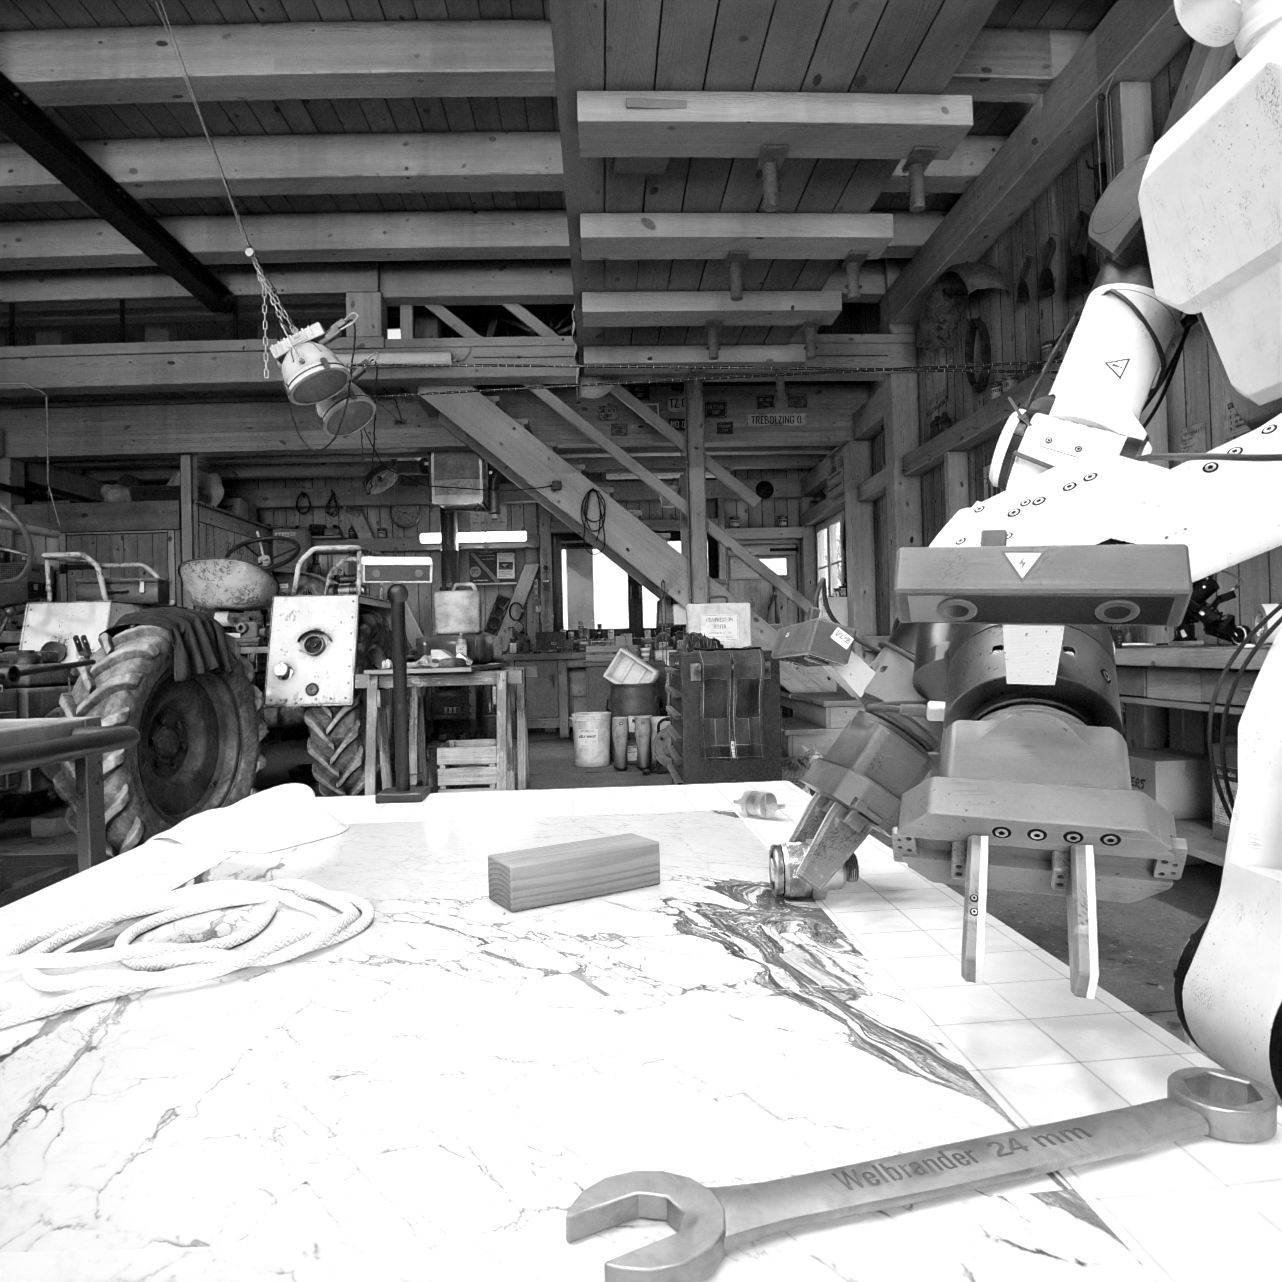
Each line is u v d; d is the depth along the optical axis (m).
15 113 3.809
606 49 2.388
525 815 1.038
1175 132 0.716
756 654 4.070
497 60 3.882
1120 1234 0.278
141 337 9.519
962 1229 0.282
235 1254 0.278
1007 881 0.423
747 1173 0.318
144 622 3.432
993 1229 0.282
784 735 5.791
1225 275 0.673
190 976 0.503
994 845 0.418
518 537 9.484
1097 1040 0.417
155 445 7.334
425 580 1.174
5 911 0.676
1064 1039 0.420
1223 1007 0.661
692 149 2.731
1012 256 4.927
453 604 5.306
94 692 3.173
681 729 4.186
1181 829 2.802
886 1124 0.348
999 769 0.419
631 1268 0.256
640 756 6.495
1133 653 2.661
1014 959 0.528
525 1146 0.340
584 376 5.353
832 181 3.124
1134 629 3.625
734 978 0.509
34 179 4.638
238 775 3.951
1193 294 0.713
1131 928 2.689
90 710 3.182
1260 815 0.702
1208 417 3.363
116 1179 0.319
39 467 7.773
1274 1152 0.318
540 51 3.891
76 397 7.188
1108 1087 0.372
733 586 9.839
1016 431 0.839
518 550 9.716
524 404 7.480
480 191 4.939
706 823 0.956
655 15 2.257
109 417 7.316
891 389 6.467
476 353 6.316
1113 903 2.948
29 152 4.103
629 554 6.582
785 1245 0.278
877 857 0.791
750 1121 0.354
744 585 9.845
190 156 4.678
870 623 7.621
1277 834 0.703
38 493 7.372
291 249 5.573
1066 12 3.893
